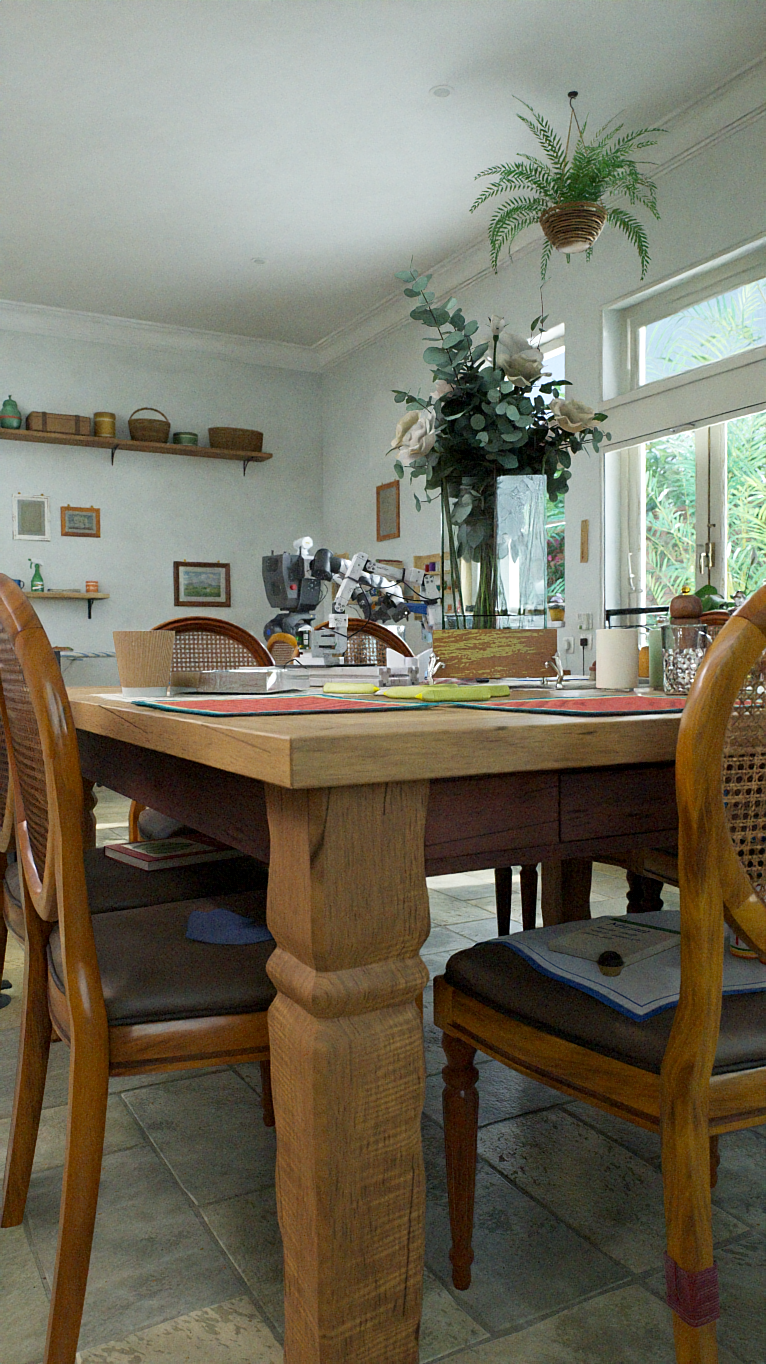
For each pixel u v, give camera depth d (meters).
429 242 5.615
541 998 1.178
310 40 3.757
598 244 4.936
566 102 4.196
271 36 3.731
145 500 7.079
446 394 1.963
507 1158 1.705
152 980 1.230
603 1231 1.487
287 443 7.586
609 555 5.002
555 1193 1.593
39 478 6.734
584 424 1.824
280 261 5.869
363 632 3.036
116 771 1.660
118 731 1.400
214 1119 1.857
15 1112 1.519
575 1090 1.120
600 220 4.081
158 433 6.901
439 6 3.566
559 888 2.918
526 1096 1.942
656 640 1.879
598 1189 1.604
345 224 5.371
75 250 5.685
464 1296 1.340
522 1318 1.295
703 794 0.961
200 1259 1.427
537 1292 1.347
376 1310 0.981
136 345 7.019
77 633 6.875
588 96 4.152
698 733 0.950
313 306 6.633
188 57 3.858
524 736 0.995
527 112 4.271
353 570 2.240
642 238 4.671
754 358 4.101
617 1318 1.294
